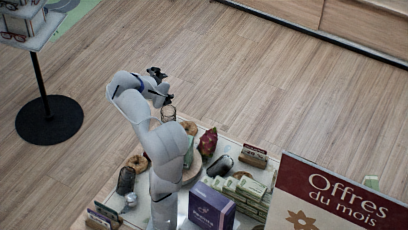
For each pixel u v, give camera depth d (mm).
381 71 3801
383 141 3381
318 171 1101
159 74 1915
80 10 4112
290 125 3438
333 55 3892
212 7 4203
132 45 3876
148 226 2020
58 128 3328
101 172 3143
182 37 3955
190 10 4167
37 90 3550
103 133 3334
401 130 3447
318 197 1155
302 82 3697
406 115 3534
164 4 4203
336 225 1187
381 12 3600
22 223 2905
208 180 2141
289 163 1129
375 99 3619
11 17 2729
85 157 3209
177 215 1968
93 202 2096
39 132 3302
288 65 3804
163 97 1773
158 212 1890
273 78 3712
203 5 4215
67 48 3828
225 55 3846
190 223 1869
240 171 2192
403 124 3482
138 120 1468
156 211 1893
